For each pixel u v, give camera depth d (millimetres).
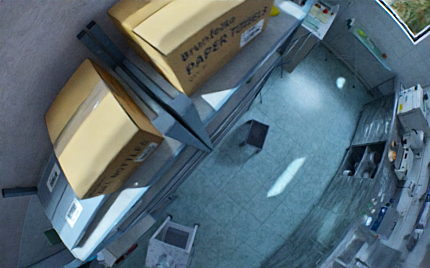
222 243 1753
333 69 2164
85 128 271
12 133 240
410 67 939
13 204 287
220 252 1724
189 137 373
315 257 992
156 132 373
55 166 381
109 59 433
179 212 1874
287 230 1727
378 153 1240
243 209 1840
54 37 240
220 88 438
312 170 1875
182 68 297
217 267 1669
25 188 339
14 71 178
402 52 953
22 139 288
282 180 1883
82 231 343
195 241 1777
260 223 1783
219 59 400
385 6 782
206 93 437
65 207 350
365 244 802
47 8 169
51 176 374
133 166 369
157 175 399
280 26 479
